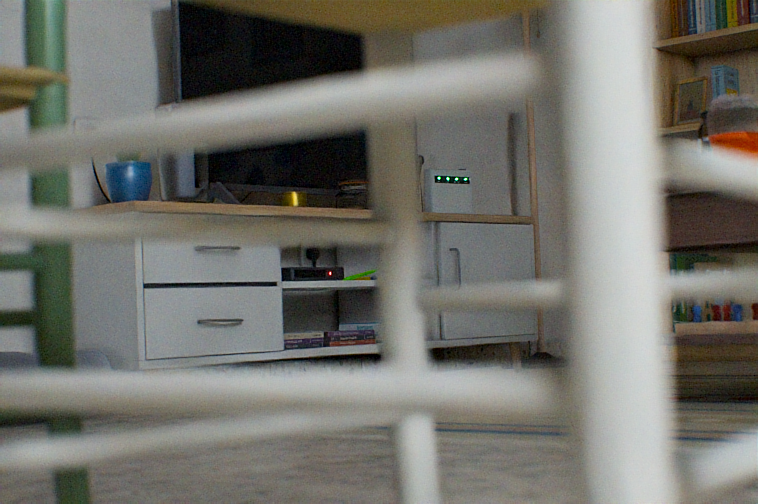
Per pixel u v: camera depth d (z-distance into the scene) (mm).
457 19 966
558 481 1651
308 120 575
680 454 1883
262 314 3538
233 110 599
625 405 480
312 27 4029
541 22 5286
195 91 3683
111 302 3312
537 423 2402
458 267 4089
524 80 512
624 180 483
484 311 4221
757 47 4765
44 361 1221
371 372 560
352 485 1694
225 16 3779
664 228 2564
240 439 872
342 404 562
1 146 693
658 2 4772
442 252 4088
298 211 3653
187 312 3355
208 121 606
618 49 485
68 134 664
